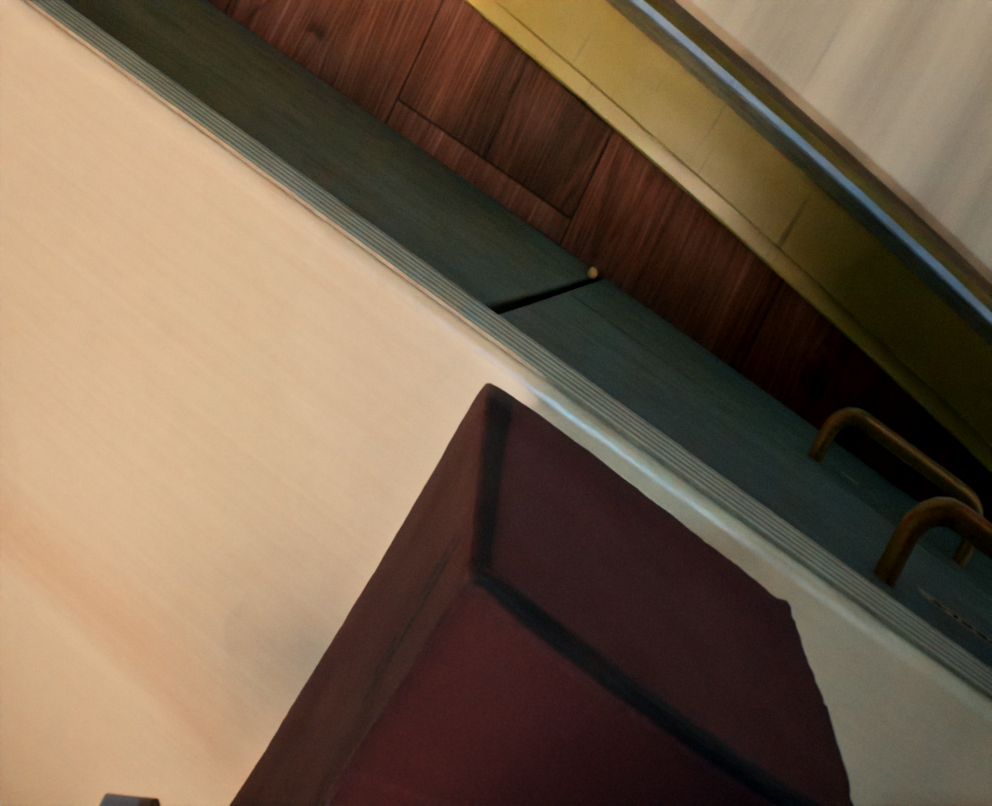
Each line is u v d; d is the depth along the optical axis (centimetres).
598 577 12.9
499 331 23.5
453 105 114.0
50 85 24.4
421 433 22.4
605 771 11.4
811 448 71.0
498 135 112.9
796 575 20.7
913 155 20.1
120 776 23.8
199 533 23.4
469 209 79.3
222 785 23.3
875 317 90.1
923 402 90.5
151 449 23.7
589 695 11.3
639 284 109.5
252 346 23.2
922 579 51.0
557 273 76.5
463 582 11.3
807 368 105.6
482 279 51.2
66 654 24.2
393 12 115.6
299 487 23.0
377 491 22.6
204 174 23.5
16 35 24.6
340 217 24.2
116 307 23.9
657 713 11.2
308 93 84.5
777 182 92.2
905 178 20.1
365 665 13.8
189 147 23.6
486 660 11.4
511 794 11.5
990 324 78.7
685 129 94.0
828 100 20.4
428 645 11.4
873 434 69.8
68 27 24.8
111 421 23.9
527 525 12.9
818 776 12.1
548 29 96.8
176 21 72.8
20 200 24.5
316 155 54.8
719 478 23.7
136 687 23.8
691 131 93.9
